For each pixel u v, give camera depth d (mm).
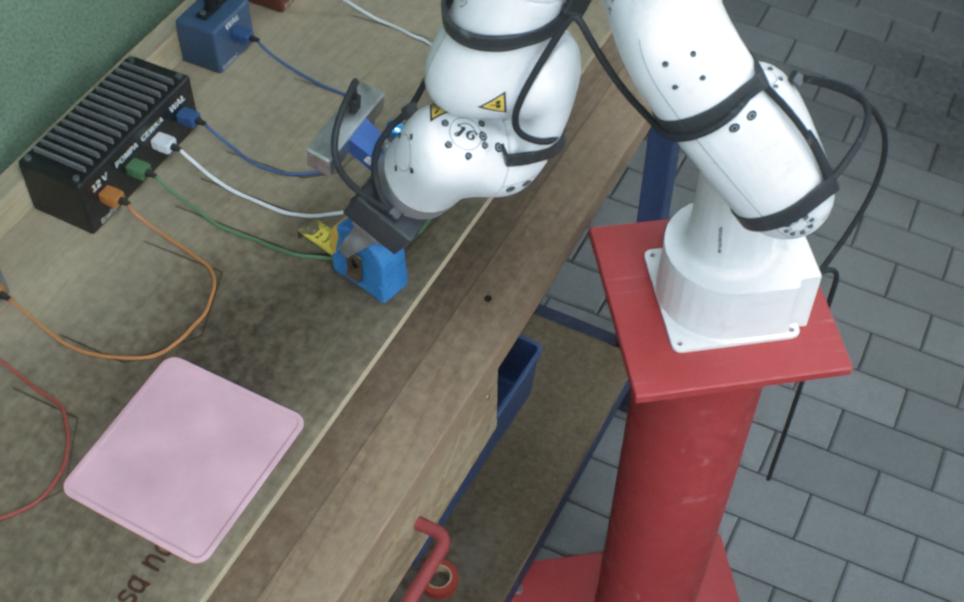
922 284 2457
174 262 1314
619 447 2218
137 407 1193
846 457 2205
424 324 1275
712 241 1136
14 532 1105
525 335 2177
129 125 1342
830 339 1206
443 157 1011
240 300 1280
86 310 1272
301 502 1142
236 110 1466
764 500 2144
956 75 2874
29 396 1202
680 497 1411
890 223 2568
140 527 1108
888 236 2540
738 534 2102
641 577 1577
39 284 1295
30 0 1314
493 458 2016
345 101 1060
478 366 1241
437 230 1341
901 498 2141
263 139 1434
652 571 1556
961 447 2207
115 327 1258
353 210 1122
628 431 1410
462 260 1330
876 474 2178
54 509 1121
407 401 1214
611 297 1241
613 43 1562
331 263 1312
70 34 1397
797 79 1024
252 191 1380
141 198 1375
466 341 1261
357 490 1150
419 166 1022
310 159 1091
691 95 852
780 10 3025
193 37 1481
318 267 1309
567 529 2112
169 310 1272
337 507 1139
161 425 1179
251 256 1319
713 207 1107
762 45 2936
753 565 2063
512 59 936
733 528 2116
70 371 1222
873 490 2157
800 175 928
